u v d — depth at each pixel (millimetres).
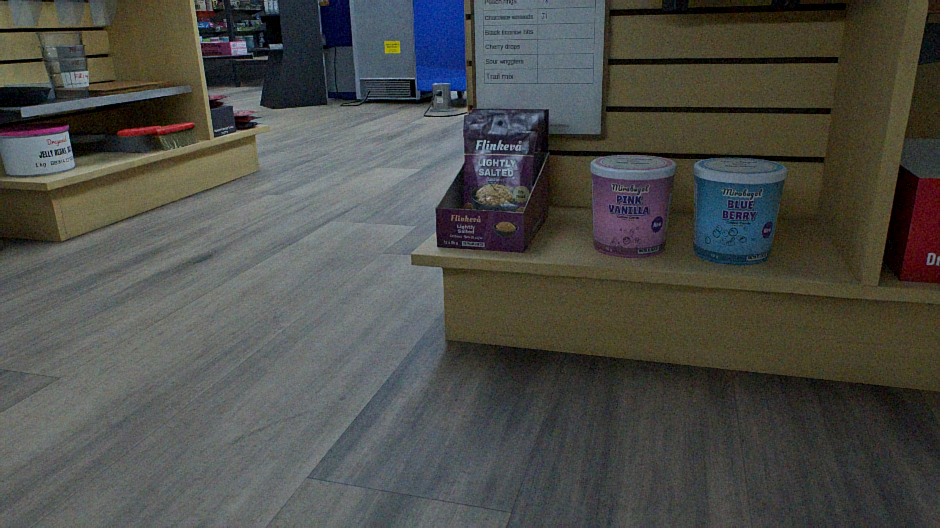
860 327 894
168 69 2036
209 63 2161
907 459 759
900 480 726
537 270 955
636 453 782
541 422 847
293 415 876
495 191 1072
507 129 1074
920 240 831
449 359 1012
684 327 960
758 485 723
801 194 1114
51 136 1606
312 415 875
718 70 1089
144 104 2098
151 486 746
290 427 850
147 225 1749
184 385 957
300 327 1132
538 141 1091
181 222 1769
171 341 1093
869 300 880
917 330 876
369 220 1744
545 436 818
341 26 4541
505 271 969
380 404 896
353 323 1142
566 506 699
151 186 1901
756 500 701
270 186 2146
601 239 974
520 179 1066
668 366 975
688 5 1071
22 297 1292
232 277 1368
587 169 1198
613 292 973
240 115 2258
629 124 1154
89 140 1846
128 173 1818
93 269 1435
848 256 908
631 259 953
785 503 696
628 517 682
